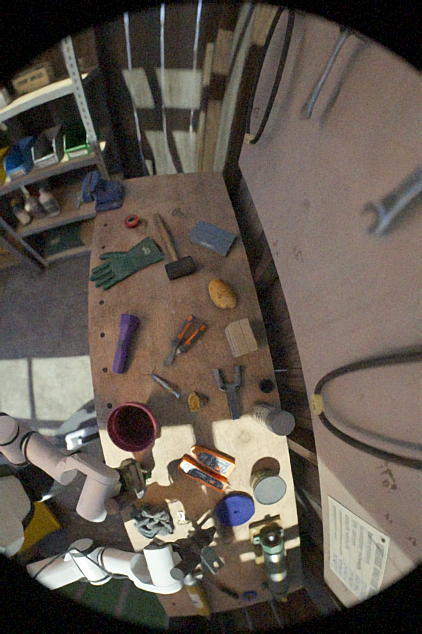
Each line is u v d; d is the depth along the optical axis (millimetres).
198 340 702
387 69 96
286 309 752
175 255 736
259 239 899
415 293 186
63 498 1076
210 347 701
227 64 670
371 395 270
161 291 734
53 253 1518
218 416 641
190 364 678
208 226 792
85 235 1462
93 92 720
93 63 508
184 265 708
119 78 691
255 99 416
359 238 261
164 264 764
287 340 776
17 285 1504
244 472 595
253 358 707
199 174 925
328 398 388
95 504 279
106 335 668
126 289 720
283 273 522
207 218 846
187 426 621
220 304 693
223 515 522
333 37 120
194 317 692
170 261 770
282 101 317
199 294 747
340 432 295
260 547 486
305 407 680
